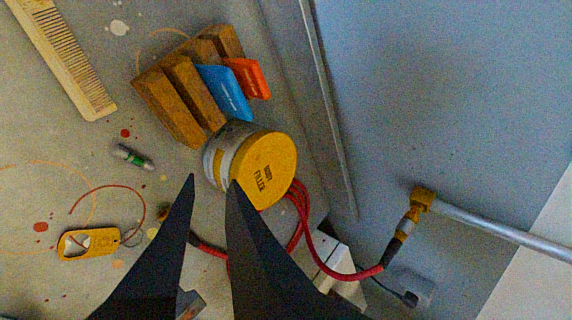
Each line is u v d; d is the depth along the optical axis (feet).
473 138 1.251
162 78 1.016
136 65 1.088
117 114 1.098
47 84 0.921
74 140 1.024
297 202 2.104
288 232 2.270
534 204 1.289
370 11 1.145
